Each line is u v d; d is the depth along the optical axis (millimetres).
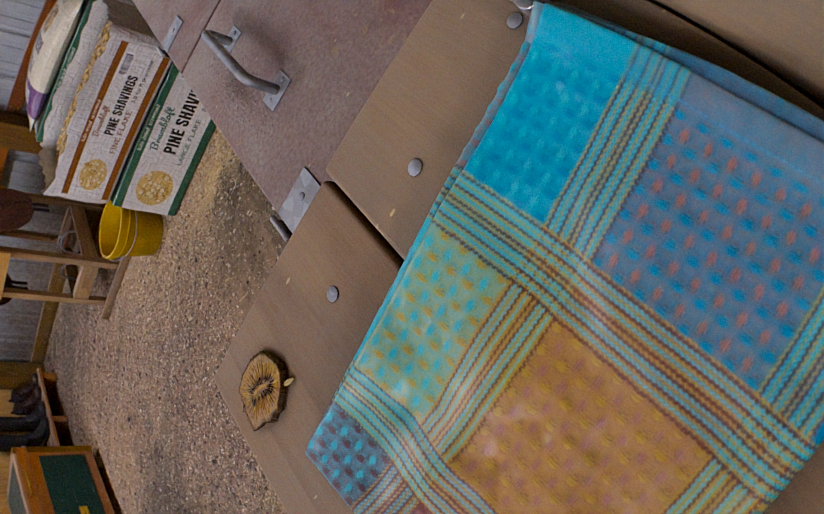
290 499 301
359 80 471
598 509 182
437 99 260
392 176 274
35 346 3403
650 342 176
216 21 655
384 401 248
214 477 1947
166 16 770
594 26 190
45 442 3020
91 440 2803
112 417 2600
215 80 632
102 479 2692
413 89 270
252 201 1917
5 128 2311
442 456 224
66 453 2543
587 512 185
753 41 170
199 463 2019
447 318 229
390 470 242
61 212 3006
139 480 2370
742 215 159
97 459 2667
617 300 187
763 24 167
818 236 141
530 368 205
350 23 488
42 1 2175
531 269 212
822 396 136
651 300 179
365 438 252
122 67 1721
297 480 298
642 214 182
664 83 176
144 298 2412
